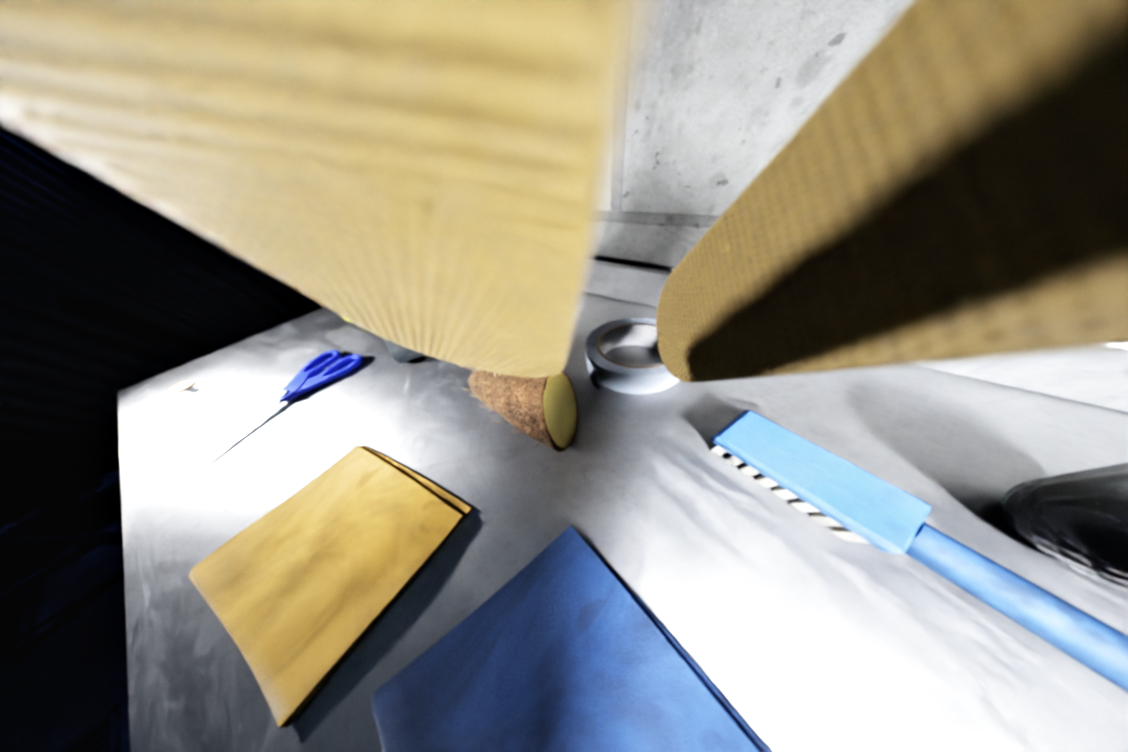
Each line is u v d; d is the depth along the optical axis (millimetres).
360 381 333
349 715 137
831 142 66
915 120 51
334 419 291
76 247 862
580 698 130
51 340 910
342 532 198
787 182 80
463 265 51
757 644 140
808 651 136
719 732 118
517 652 142
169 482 254
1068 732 112
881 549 144
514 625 150
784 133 208
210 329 1173
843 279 65
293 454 262
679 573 164
